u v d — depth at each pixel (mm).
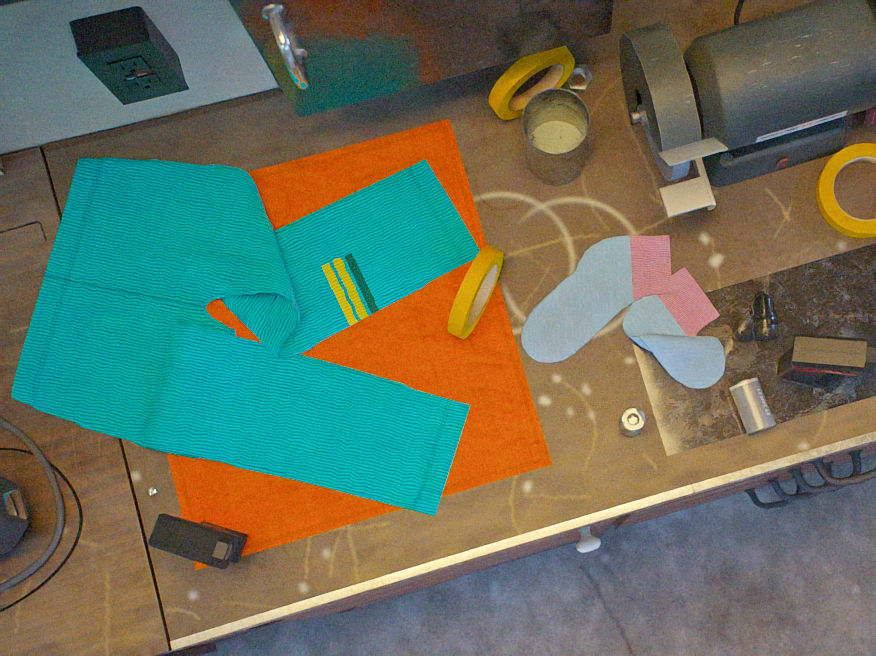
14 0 847
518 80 1321
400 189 1406
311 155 1415
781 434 1371
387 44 1136
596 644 2227
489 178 1413
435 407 1367
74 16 1184
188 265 1380
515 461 1363
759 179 1416
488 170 1415
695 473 1364
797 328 1389
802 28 1237
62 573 1342
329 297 1385
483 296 1373
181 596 1339
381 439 1362
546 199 1410
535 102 1328
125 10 1192
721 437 1369
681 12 1445
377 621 2230
